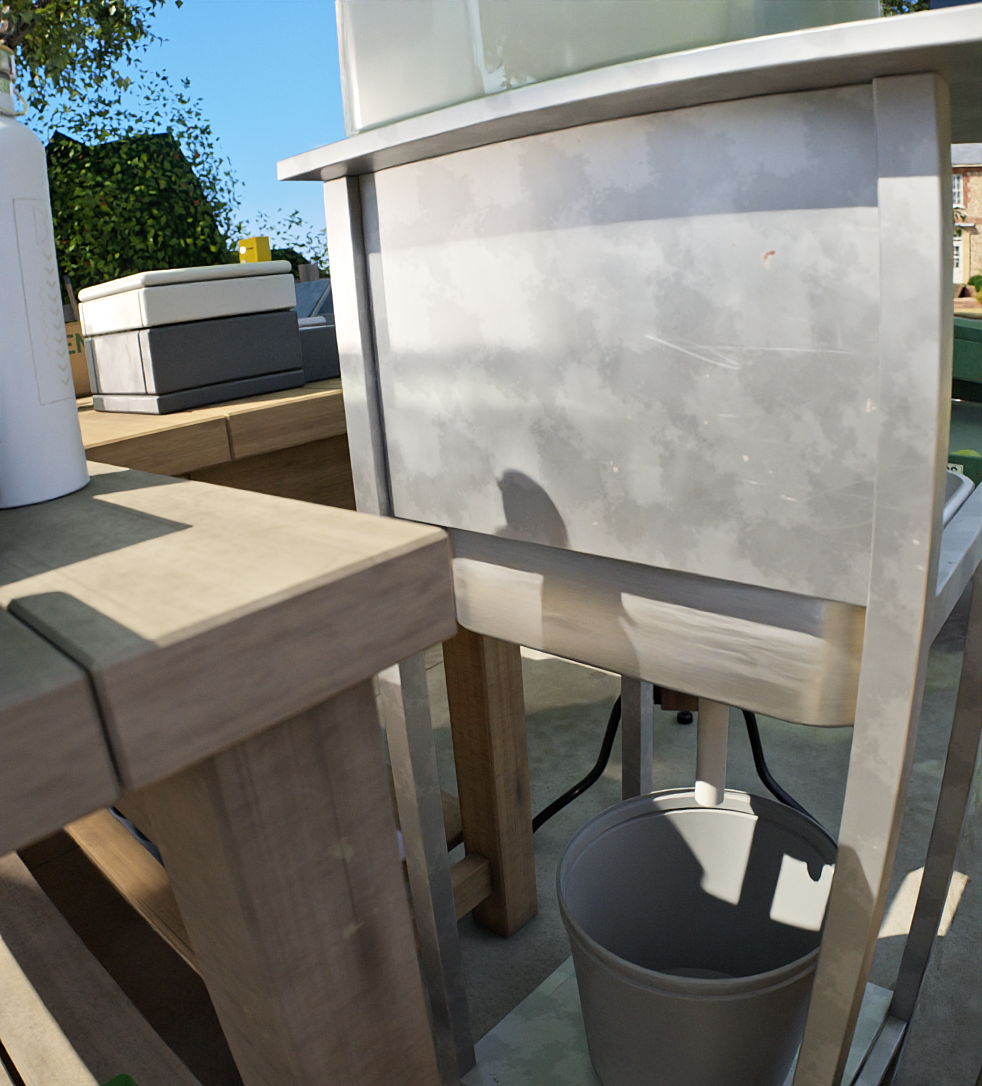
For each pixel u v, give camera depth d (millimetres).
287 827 294
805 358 389
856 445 384
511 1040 883
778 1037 693
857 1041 817
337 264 585
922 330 337
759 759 1371
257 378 835
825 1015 473
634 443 472
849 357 374
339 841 316
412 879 758
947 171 320
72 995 903
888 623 387
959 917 1140
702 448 443
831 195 355
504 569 614
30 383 405
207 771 268
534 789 1625
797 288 381
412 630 305
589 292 462
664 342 440
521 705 1153
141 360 757
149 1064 807
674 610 522
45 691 201
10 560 317
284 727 288
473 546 630
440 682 2111
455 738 1161
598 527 507
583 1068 835
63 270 4352
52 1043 827
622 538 497
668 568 480
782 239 378
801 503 412
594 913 886
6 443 404
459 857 1434
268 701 259
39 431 414
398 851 344
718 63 323
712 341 421
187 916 341
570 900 822
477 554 629
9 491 411
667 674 539
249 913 287
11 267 385
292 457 912
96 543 331
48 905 1068
